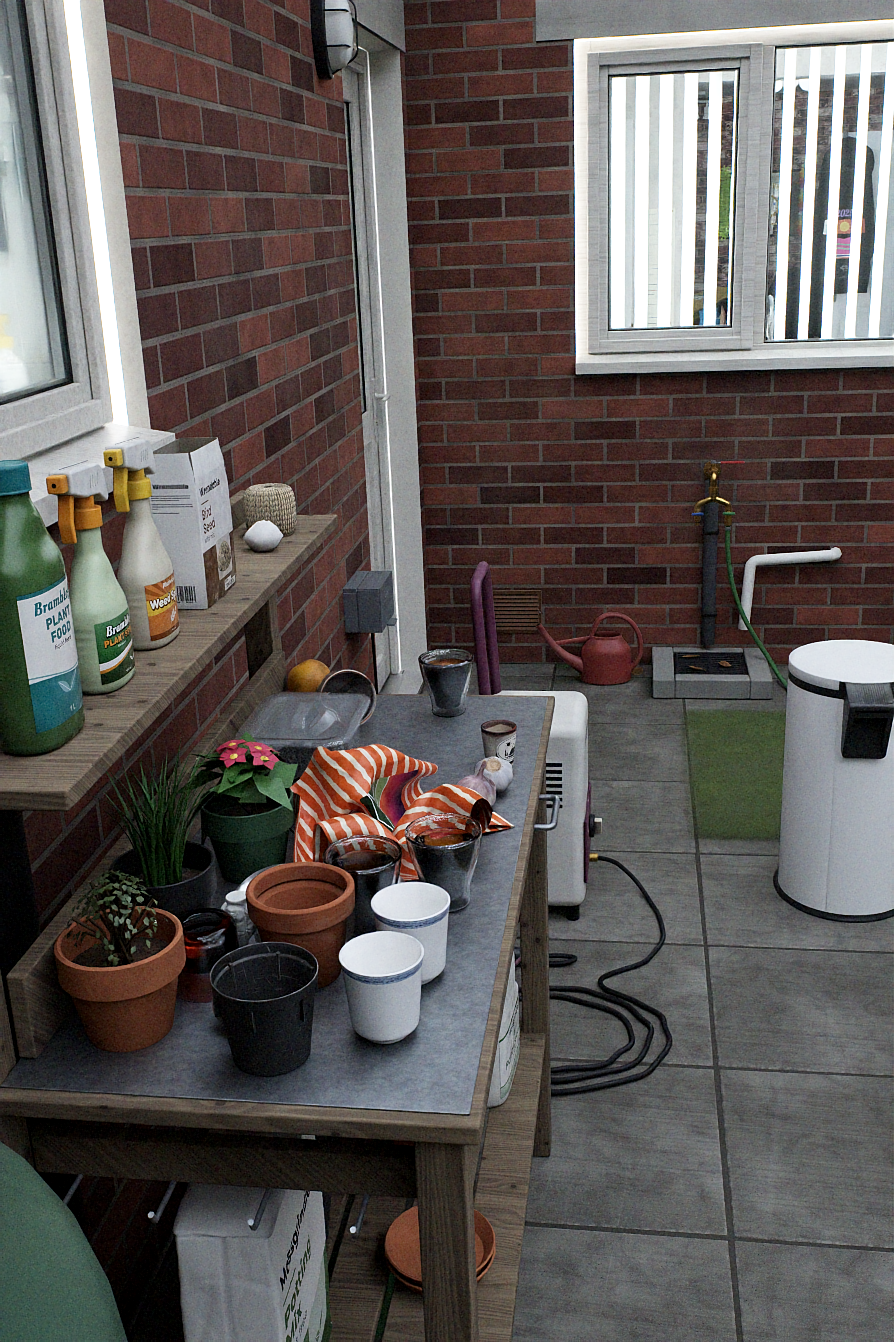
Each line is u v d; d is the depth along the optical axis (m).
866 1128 2.397
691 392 4.529
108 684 1.310
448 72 4.310
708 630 4.742
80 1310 0.490
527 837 1.650
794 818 3.100
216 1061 1.232
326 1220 1.814
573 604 4.836
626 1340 1.972
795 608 4.722
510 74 4.285
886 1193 2.239
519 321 4.535
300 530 1.973
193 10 2.280
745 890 3.244
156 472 1.541
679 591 4.763
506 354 4.578
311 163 3.107
